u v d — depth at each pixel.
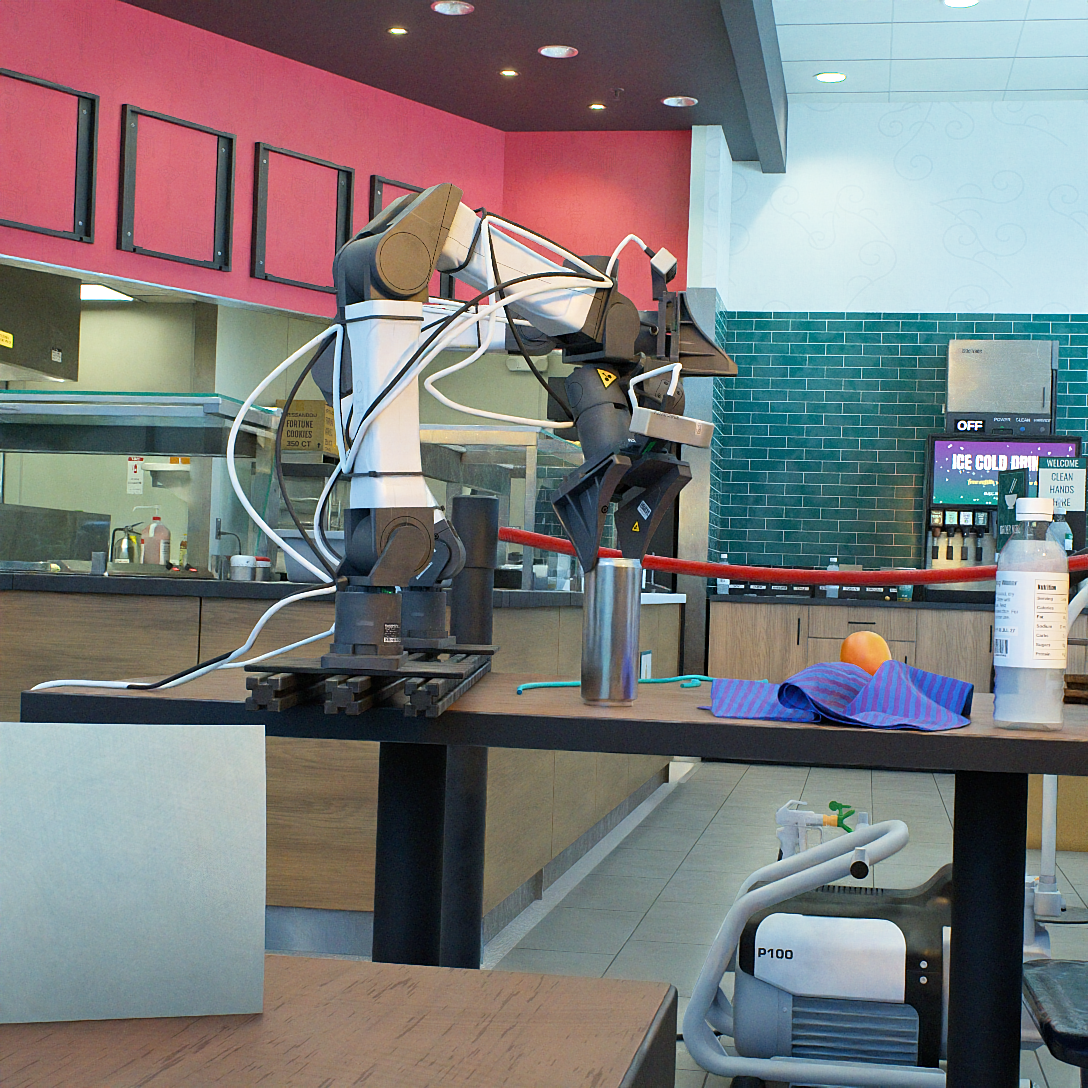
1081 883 5.864
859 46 9.232
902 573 2.704
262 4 7.845
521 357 12.343
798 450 10.293
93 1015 0.478
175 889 0.486
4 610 4.473
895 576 2.704
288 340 11.145
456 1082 0.430
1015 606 1.686
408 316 1.745
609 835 6.616
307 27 8.149
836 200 10.290
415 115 9.340
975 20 8.760
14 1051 0.445
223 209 8.333
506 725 1.689
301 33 8.241
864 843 3.523
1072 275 10.068
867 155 10.267
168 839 0.488
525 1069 0.444
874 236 10.251
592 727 1.675
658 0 7.611
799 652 9.496
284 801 4.345
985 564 9.566
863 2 8.550
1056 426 10.063
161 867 0.486
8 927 0.473
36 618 4.459
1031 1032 3.267
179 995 0.485
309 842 4.333
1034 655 1.678
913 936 3.265
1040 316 10.091
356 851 4.313
